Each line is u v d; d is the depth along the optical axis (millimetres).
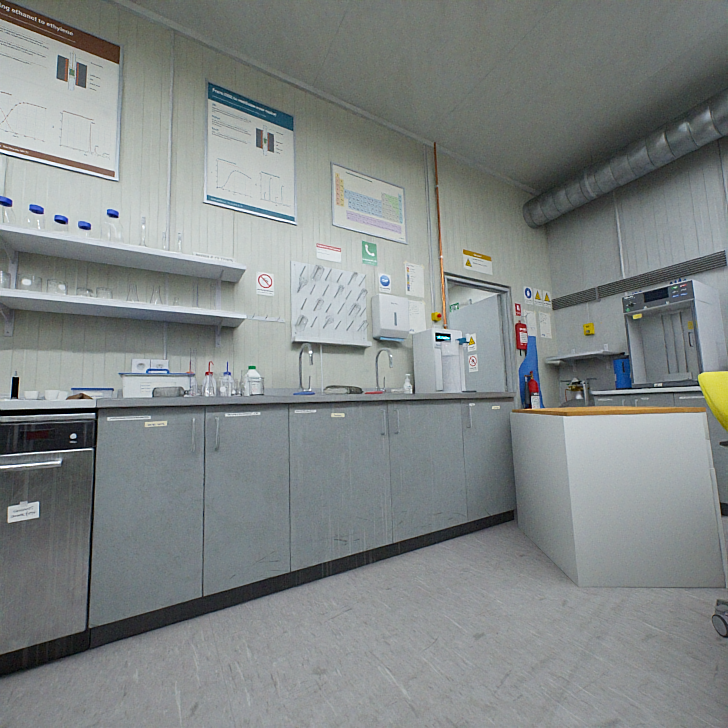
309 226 2615
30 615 1129
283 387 2385
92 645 1261
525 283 3924
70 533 1199
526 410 2136
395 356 2896
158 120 2159
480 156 3568
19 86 1829
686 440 1581
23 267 1766
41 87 1876
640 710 938
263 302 2376
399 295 2985
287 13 2215
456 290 5542
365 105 2915
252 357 2300
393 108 2954
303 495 1645
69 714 986
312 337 2440
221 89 2377
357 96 2827
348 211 2802
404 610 1428
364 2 2169
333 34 2350
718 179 2946
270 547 1545
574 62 2602
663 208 3266
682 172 3152
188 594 1370
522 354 3762
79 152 1932
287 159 2574
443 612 1406
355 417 1829
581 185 3480
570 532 1613
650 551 1549
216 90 2358
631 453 1595
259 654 1201
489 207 3737
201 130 2286
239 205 2356
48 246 1715
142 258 1883
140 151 2091
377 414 1900
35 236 1615
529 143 3410
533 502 2038
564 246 4065
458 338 2777
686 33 2420
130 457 1321
